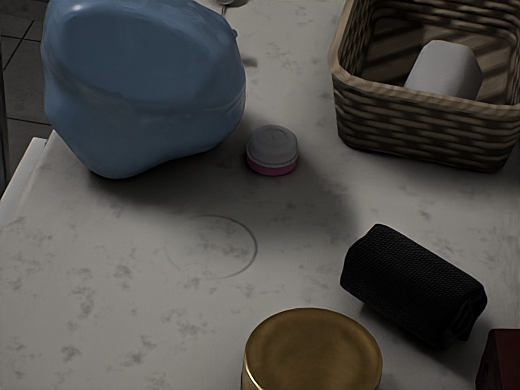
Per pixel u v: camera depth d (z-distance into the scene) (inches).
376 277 31.88
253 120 39.44
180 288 33.67
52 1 33.60
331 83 41.21
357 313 33.38
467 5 43.23
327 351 29.67
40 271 33.79
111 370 31.32
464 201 37.13
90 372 31.22
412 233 35.92
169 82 32.92
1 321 32.30
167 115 33.80
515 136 37.00
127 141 34.86
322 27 43.72
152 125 34.44
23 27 117.25
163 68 32.83
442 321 30.92
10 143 104.09
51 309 32.76
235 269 34.35
